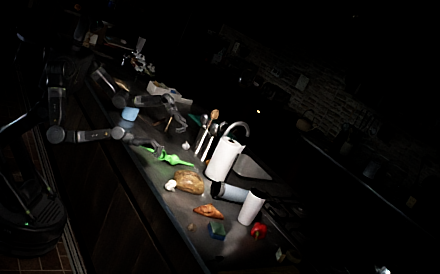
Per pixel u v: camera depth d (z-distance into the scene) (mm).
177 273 1775
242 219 2017
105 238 2399
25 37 4005
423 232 3279
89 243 2579
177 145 2622
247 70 5984
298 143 4556
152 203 2027
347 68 4908
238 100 5498
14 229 2276
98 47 4153
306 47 5486
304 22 5588
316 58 5322
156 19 7342
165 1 7184
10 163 3262
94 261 2480
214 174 2338
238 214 2108
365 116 4603
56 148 3452
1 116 3907
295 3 4431
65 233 2787
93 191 2648
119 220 2287
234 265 1673
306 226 2304
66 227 2854
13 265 2322
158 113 3041
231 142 2335
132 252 2113
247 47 6210
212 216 1939
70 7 4156
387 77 4325
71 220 2961
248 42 6472
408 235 3395
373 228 3671
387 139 4259
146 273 1972
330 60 5133
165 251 1869
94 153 2734
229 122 5574
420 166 3846
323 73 5192
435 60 3711
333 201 4069
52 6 5148
